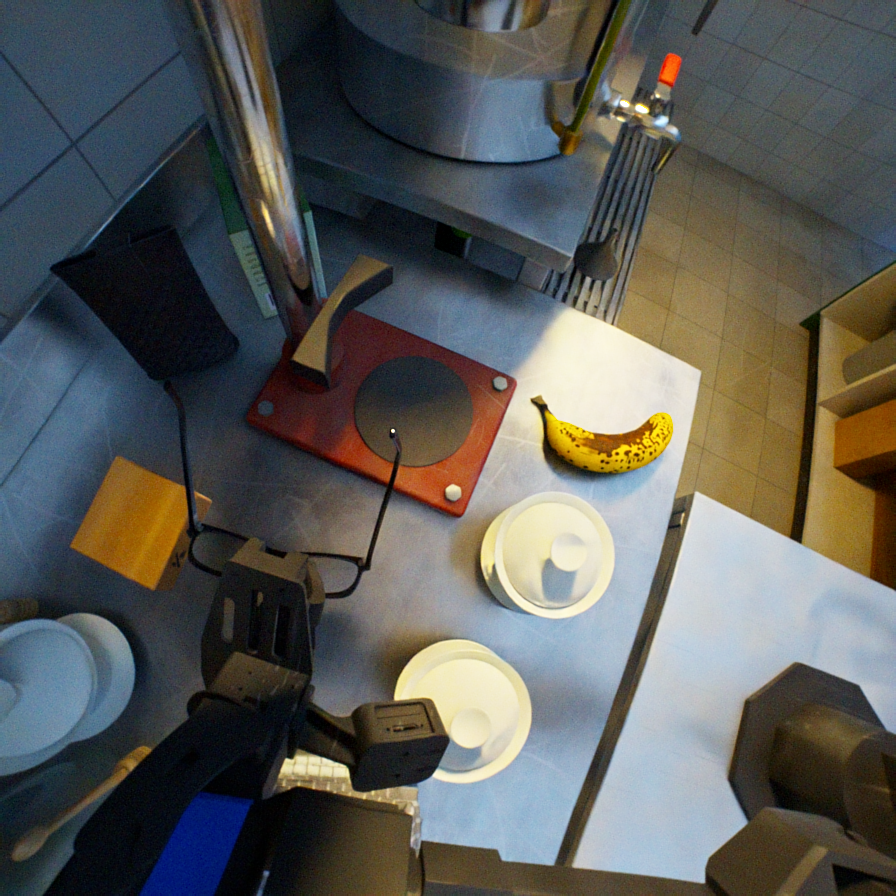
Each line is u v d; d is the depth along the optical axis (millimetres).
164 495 357
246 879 130
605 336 499
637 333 1599
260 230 229
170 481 362
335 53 507
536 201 458
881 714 446
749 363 1635
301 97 473
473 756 295
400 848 132
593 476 447
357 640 377
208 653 233
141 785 143
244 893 130
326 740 209
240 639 227
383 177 444
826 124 1691
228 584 216
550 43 337
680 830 388
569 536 333
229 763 161
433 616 391
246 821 146
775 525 1442
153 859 127
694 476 1457
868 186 1817
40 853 299
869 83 1548
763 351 1665
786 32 1513
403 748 203
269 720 184
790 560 489
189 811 143
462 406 431
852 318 1567
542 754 364
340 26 396
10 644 281
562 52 348
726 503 1443
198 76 148
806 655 456
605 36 344
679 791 399
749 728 417
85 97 315
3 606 322
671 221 1814
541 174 473
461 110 400
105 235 375
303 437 406
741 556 483
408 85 389
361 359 435
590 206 467
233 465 408
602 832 381
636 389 483
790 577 483
